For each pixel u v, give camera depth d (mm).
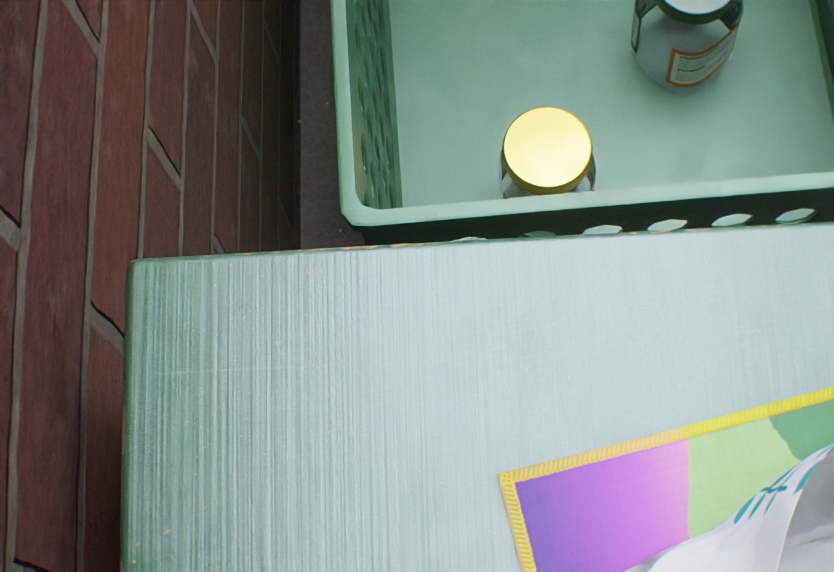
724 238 464
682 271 461
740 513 402
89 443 531
